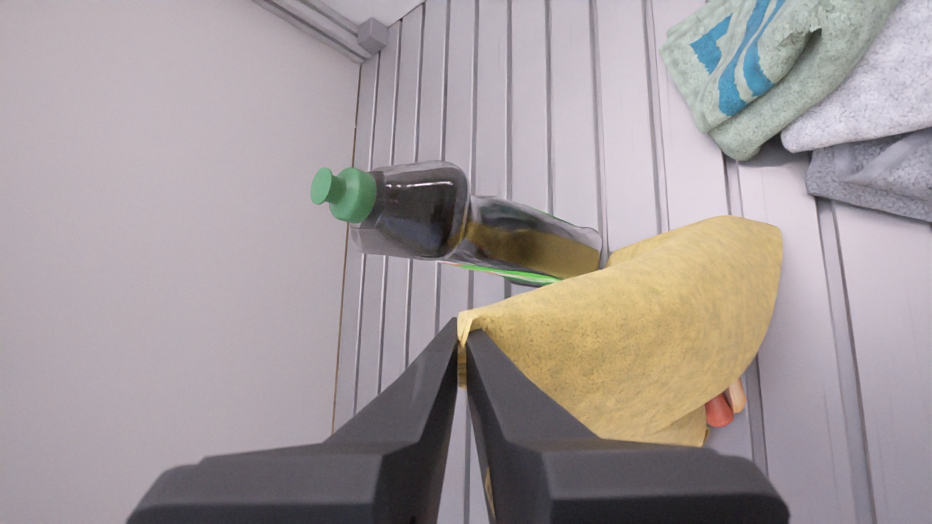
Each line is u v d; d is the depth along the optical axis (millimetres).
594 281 156
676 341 170
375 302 612
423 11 654
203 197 528
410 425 73
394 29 693
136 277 466
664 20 388
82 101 443
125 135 471
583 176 419
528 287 442
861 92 243
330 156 682
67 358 414
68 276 421
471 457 456
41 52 420
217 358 522
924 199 247
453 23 593
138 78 485
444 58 596
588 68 434
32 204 405
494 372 91
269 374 571
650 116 384
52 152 421
